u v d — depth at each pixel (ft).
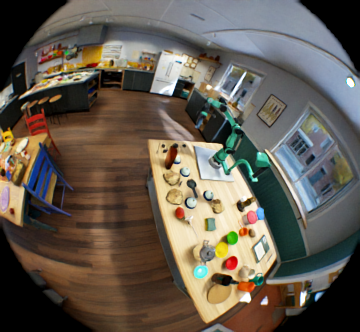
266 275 2.916
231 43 4.966
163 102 11.873
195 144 3.674
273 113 5.325
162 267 2.841
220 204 2.311
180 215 1.833
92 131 5.612
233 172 3.479
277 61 3.351
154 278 2.405
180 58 9.562
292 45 1.183
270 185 5.748
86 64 6.431
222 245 1.735
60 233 1.774
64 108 4.810
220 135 8.133
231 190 2.915
